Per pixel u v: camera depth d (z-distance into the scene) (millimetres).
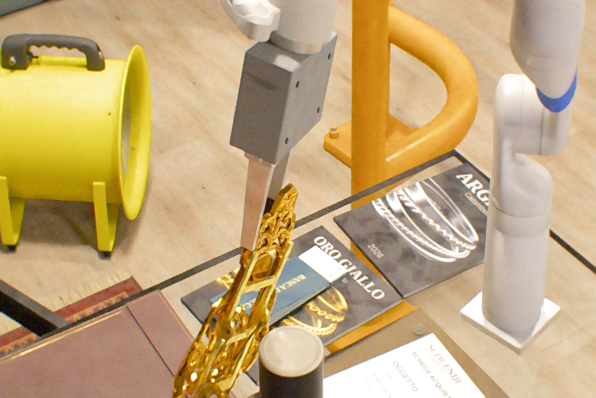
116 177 3294
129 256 3431
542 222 1872
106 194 3344
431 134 3079
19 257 3431
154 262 3411
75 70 3327
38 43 3302
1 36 4311
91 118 3265
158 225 3530
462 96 3195
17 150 3292
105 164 3280
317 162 3748
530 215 1856
